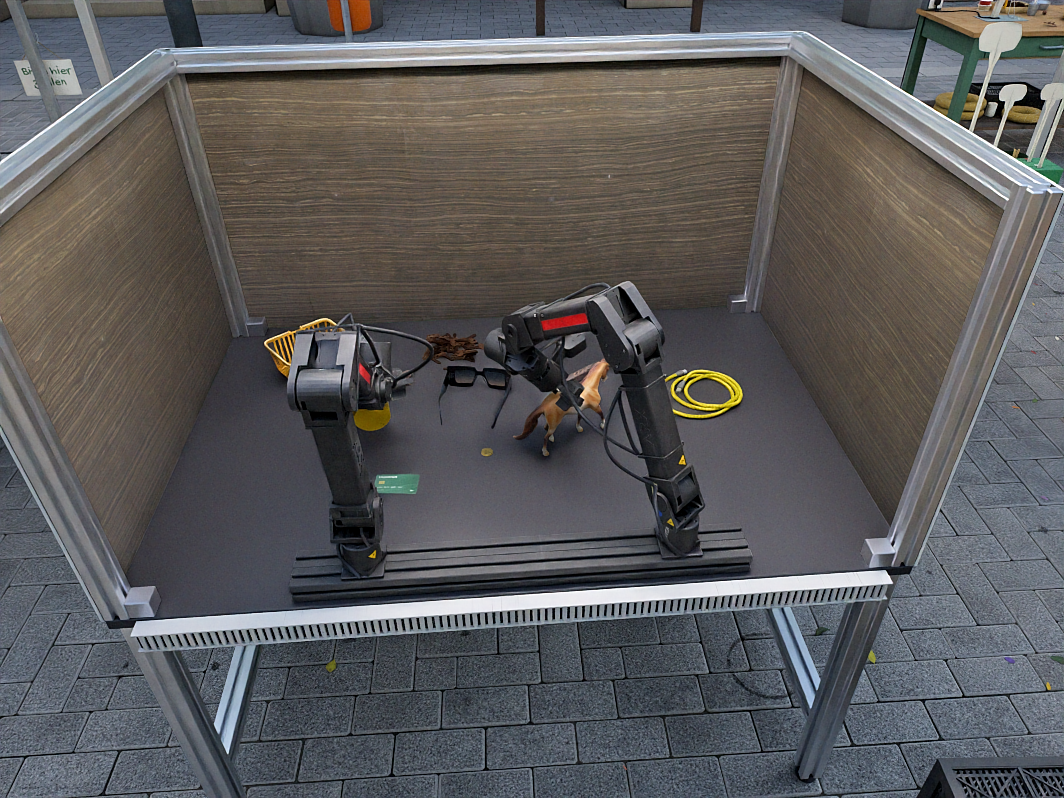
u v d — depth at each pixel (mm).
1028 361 3190
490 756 1861
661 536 1335
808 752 1730
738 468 1563
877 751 1861
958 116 4784
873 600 1352
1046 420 2877
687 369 1847
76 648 2115
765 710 1952
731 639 2118
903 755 1857
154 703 1980
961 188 1161
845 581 1332
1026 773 1515
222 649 2107
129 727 1927
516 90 1718
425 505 1486
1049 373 3120
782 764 1837
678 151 1827
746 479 1537
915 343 1310
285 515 1468
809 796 1781
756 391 1774
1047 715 1933
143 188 1508
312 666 2064
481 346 1931
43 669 2062
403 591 1307
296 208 1836
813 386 1740
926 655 2073
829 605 2208
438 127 1751
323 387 1055
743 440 1634
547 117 1757
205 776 1586
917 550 1330
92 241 1302
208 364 1800
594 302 1172
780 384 1795
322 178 1799
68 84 2596
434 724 1927
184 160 1711
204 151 1737
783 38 1660
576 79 1714
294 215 1845
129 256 1434
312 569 1308
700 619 2173
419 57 1634
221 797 1658
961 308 1176
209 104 1685
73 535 1170
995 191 1024
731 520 1447
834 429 1643
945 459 1214
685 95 1753
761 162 1859
